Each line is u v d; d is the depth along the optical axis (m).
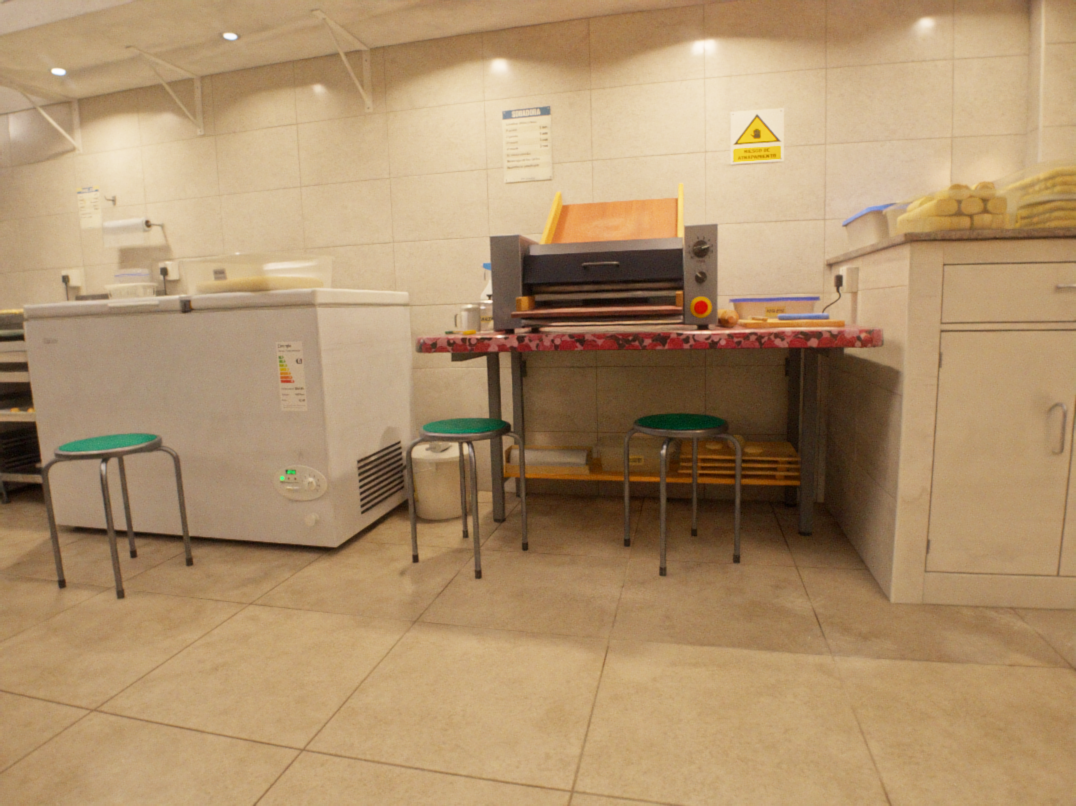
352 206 2.808
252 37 2.508
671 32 2.408
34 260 3.268
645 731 1.191
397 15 2.388
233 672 1.424
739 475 1.931
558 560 2.045
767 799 1.005
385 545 2.220
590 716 1.245
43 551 2.205
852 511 2.084
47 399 2.323
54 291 3.265
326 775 1.091
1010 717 1.166
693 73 2.412
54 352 2.282
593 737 1.179
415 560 2.052
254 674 1.415
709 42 2.382
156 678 1.398
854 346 1.597
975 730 1.138
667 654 1.462
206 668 1.441
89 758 1.126
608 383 2.665
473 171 2.662
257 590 1.866
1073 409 1.498
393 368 2.536
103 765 1.108
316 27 2.454
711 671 1.385
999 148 2.212
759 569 1.919
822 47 2.296
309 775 1.091
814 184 2.374
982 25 2.164
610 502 2.645
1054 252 1.457
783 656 1.432
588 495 2.754
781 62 2.336
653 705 1.271
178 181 2.993
